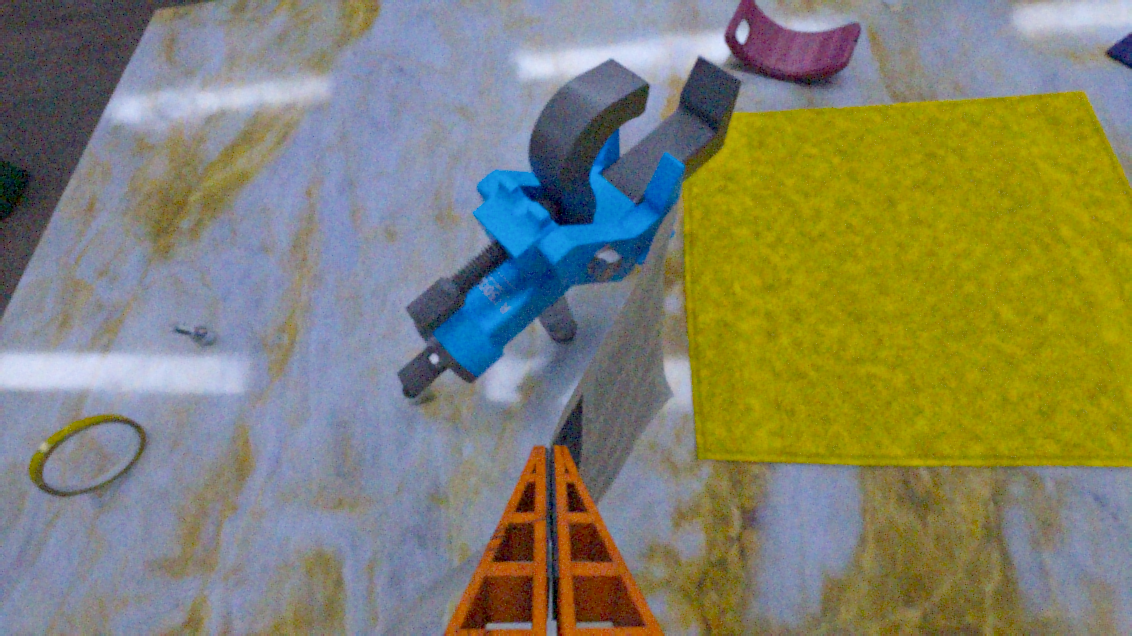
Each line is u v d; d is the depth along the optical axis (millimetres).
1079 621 324
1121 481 348
